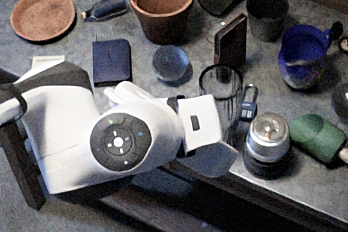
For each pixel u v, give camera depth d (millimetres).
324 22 1724
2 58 1728
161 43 1708
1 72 1729
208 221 2339
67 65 980
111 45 1696
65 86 962
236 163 1523
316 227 1543
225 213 2113
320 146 1466
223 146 1069
